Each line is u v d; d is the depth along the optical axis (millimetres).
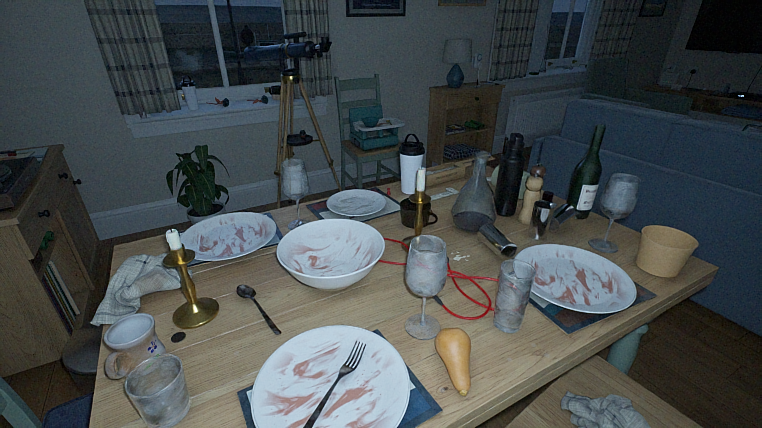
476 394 660
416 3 2956
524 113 3867
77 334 1230
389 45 2991
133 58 2125
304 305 863
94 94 2230
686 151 1863
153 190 2598
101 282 2150
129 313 838
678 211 1842
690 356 1672
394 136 2808
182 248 756
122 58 2106
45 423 904
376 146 2767
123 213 2551
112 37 2088
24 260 1359
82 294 1895
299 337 741
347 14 2716
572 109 2335
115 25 2033
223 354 740
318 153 3081
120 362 659
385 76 3086
